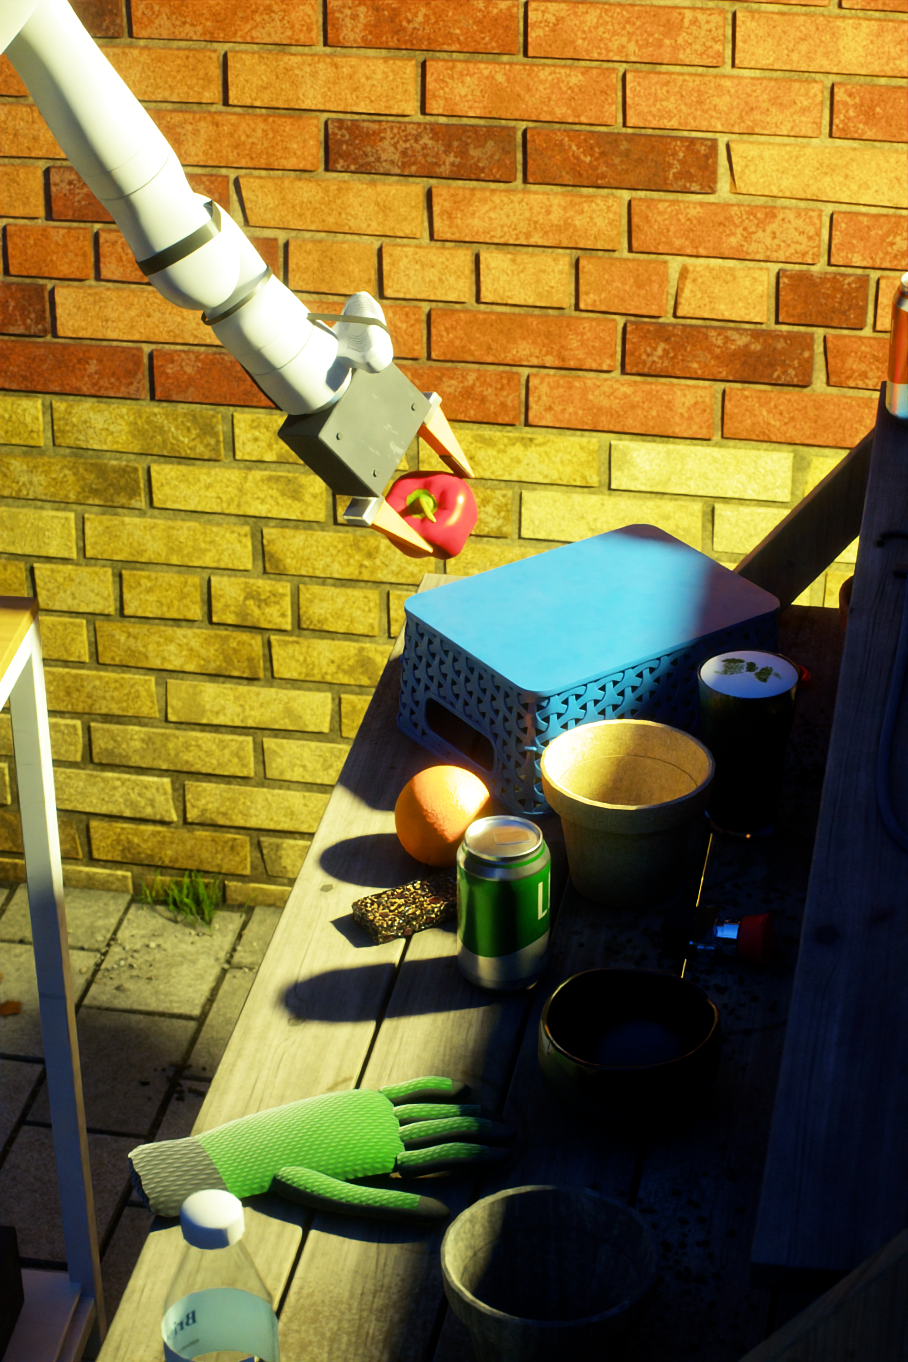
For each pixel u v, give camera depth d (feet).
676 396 11.120
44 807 8.815
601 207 10.791
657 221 10.784
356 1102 6.494
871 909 5.833
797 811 7.675
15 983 12.111
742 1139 6.498
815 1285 4.917
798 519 8.357
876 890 5.892
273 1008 6.936
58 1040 9.251
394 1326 5.970
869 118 10.445
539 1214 5.833
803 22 10.312
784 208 10.682
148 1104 11.410
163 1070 11.585
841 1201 5.049
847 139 10.522
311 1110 6.473
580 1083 6.354
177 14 10.711
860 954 5.698
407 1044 6.814
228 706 12.159
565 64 10.571
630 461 11.284
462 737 8.020
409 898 7.247
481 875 6.794
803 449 11.147
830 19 10.288
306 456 8.096
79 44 7.239
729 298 10.883
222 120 10.885
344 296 11.179
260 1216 6.274
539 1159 6.441
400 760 7.916
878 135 10.471
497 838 6.852
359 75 10.703
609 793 7.454
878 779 6.219
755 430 11.134
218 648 12.026
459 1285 5.566
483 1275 5.803
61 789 12.517
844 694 6.577
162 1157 6.366
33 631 8.536
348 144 10.850
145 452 11.639
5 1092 11.471
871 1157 5.154
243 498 11.662
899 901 5.857
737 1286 6.069
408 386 8.152
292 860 12.485
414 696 7.954
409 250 11.013
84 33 7.258
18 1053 11.692
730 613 7.842
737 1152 6.458
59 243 11.252
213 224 7.504
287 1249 6.180
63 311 11.394
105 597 12.000
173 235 7.475
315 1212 6.290
